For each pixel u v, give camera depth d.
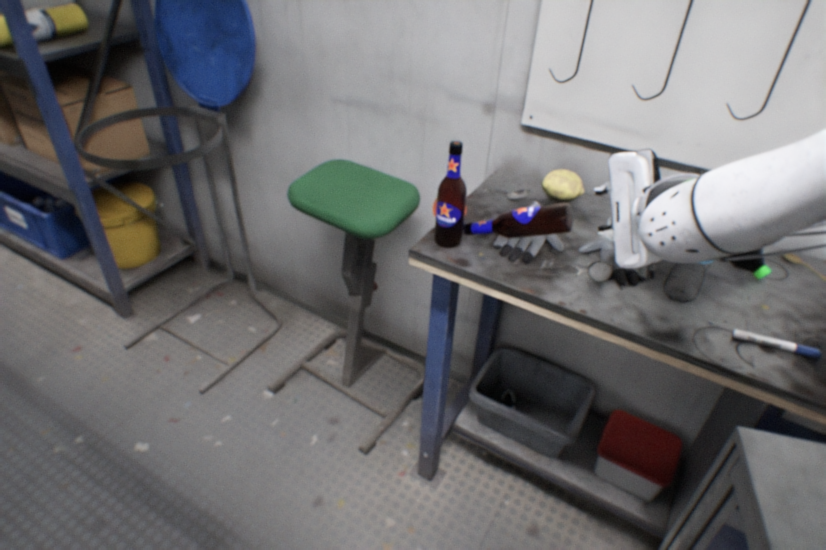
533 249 1.149
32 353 2.066
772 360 0.930
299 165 1.887
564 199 1.320
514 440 1.622
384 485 1.682
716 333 0.979
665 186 0.859
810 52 1.001
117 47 2.080
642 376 1.586
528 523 1.601
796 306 1.048
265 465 1.723
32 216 2.278
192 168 2.225
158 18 1.759
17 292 2.342
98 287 2.206
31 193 2.683
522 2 1.235
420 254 1.148
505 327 1.770
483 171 1.514
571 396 1.663
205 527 1.559
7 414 1.843
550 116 1.316
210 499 1.627
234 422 1.849
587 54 1.202
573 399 1.664
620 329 0.983
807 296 1.075
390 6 1.409
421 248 1.161
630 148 1.256
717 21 1.050
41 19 1.744
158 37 1.779
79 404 1.886
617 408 1.697
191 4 1.692
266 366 2.054
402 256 1.851
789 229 0.592
